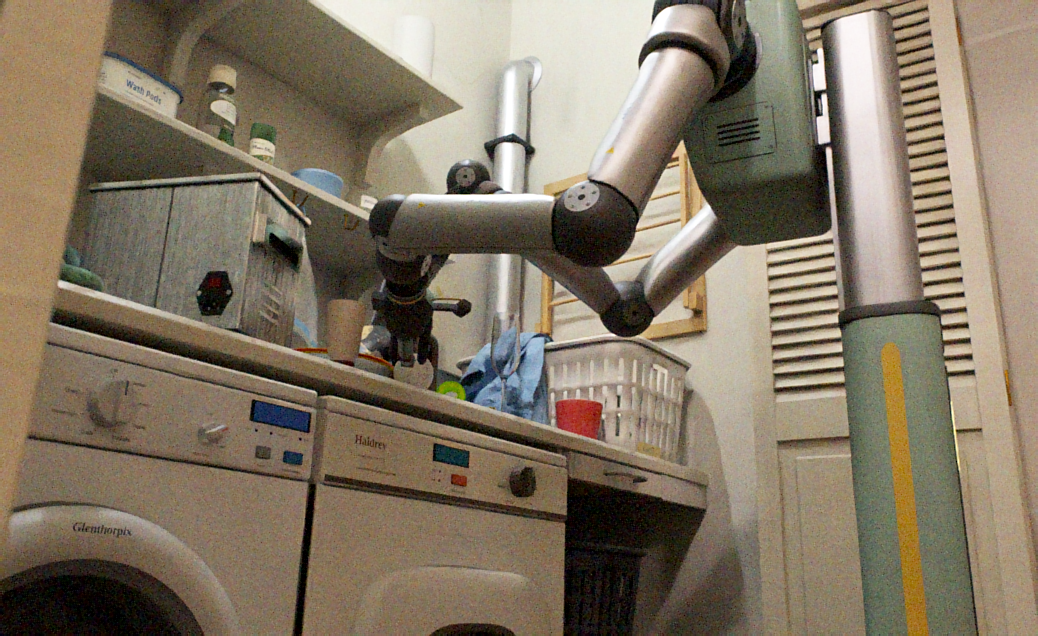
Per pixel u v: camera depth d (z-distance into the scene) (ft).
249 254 3.996
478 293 8.814
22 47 0.856
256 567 3.605
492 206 3.466
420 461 4.450
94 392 3.120
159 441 3.333
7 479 0.778
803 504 5.977
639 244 8.215
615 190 3.284
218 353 3.689
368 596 4.006
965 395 5.634
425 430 4.532
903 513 3.300
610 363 6.580
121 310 3.345
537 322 8.718
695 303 7.492
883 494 3.350
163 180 4.171
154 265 4.064
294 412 3.857
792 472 6.092
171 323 3.506
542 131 9.357
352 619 3.962
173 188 4.174
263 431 3.717
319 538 3.885
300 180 5.862
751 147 3.950
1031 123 6.739
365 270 7.256
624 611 6.077
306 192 5.905
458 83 9.100
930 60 6.414
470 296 8.703
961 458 5.556
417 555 4.351
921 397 3.390
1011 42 6.988
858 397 3.507
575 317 8.448
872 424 3.440
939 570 3.198
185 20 6.244
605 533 7.642
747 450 7.054
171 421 3.385
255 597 3.579
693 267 5.025
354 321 4.473
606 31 9.170
